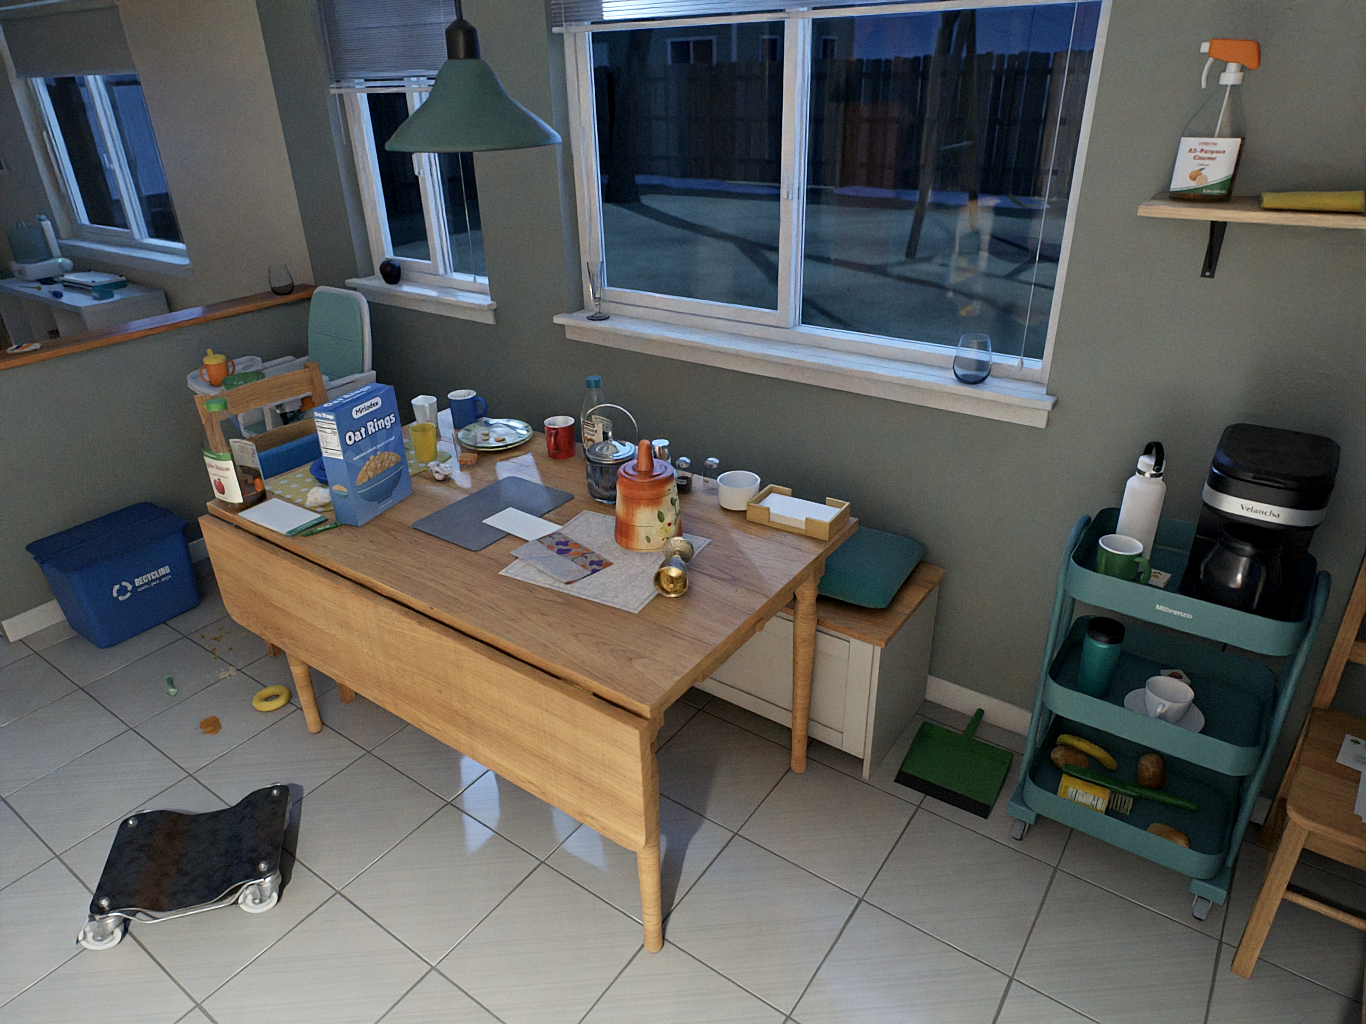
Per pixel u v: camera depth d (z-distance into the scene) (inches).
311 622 79.97
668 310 107.44
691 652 62.27
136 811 83.35
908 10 76.19
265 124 135.55
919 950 73.43
